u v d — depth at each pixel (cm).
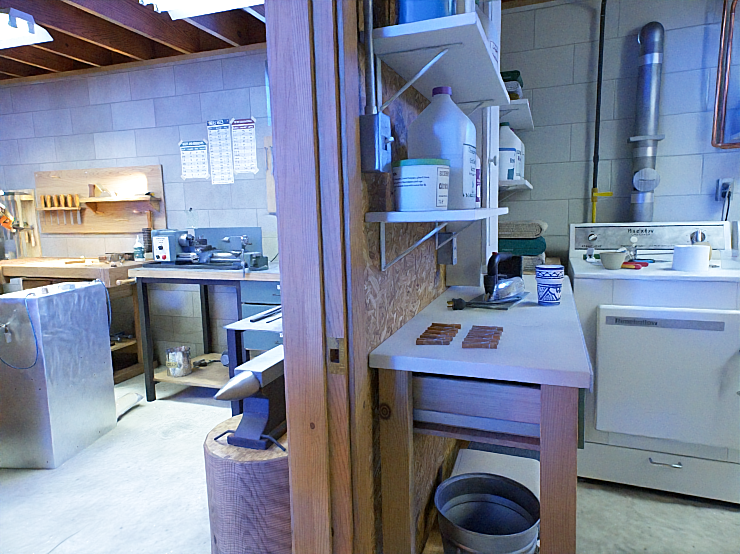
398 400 100.1
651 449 197.3
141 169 366.5
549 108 267.5
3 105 407.5
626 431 196.4
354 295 88.6
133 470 230.6
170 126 354.7
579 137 264.3
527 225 213.8
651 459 196.7
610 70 255.6
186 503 203.1
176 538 182.0
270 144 326.8
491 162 170.6
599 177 263.5
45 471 233.3
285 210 88.6
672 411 189.8
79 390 250.2
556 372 87.6
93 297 260.2
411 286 130.9
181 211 361.4
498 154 192.0
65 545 181.3
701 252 190.9
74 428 247.0
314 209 85.4
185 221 361.3
